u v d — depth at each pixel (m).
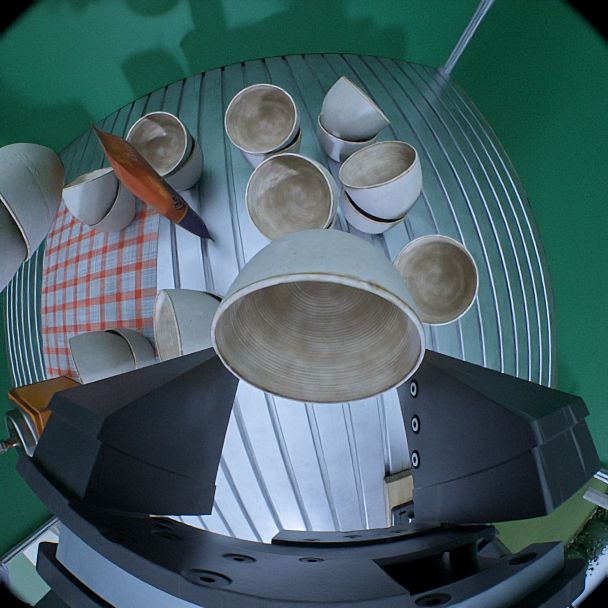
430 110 0.302
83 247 0.276
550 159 0.195
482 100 0.278
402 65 0.311
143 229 0.279
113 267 0.275
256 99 0.187
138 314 0.273
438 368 0.062
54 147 0.262
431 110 0.302
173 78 0.286
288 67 0.313
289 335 0.131
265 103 0.198
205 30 0.189
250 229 0.282
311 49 0.294
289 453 0.268
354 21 0.209
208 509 0.059
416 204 0.288
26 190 0.050
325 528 0.261
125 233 0.278
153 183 0.136
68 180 0.284
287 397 0.110
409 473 0.257
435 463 0.053
